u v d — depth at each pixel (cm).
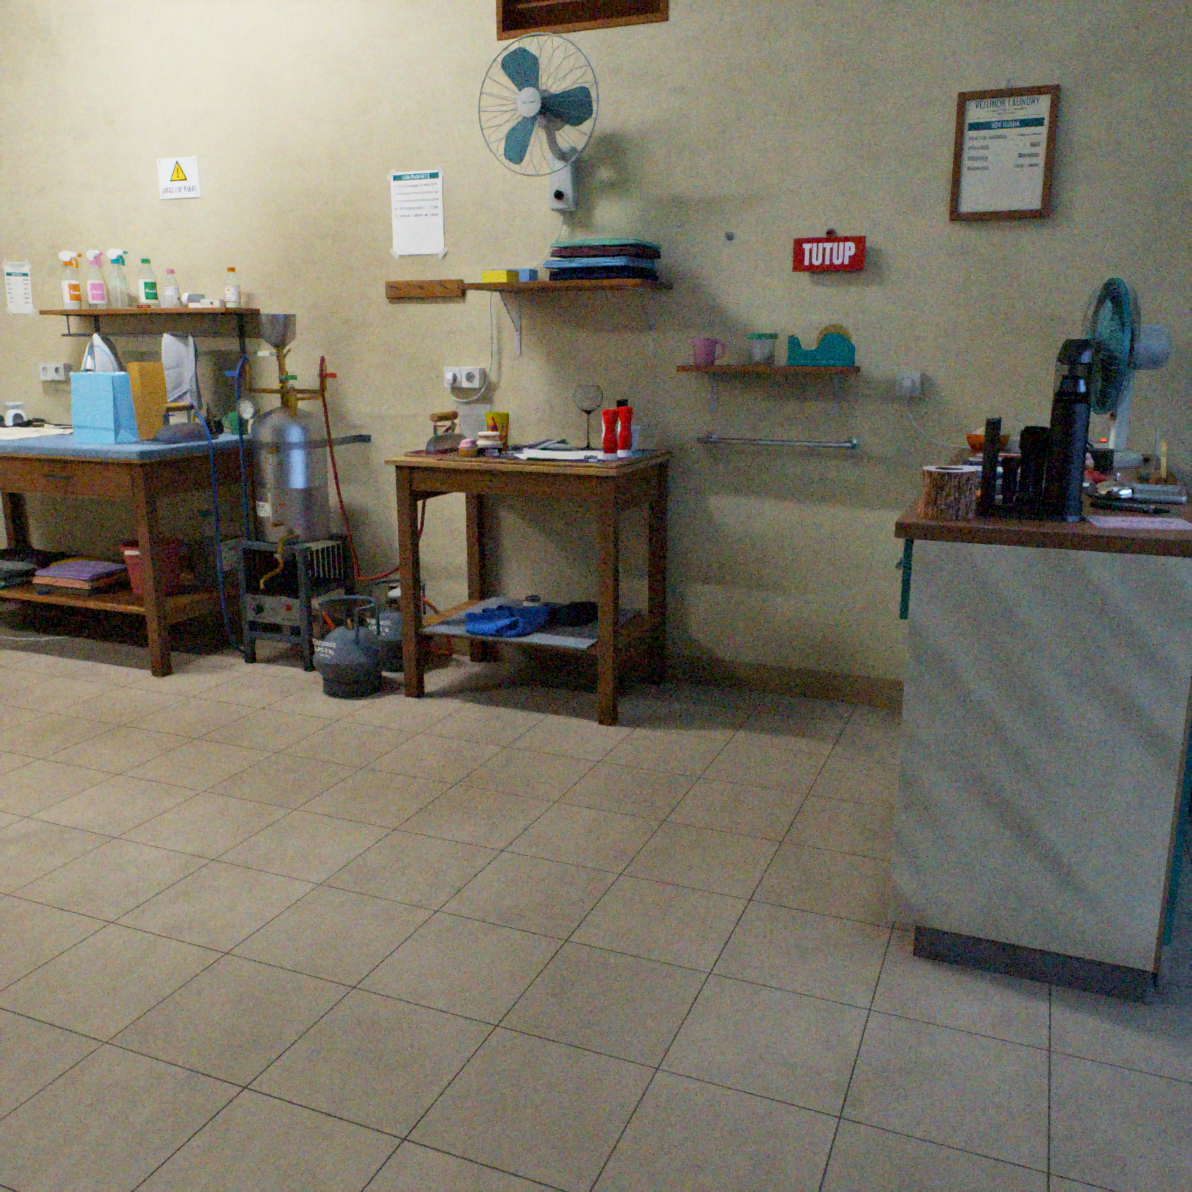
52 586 413.1
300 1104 170.1
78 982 202.5
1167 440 307.0
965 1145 161.4
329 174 392.9
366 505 417.1
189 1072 177.6
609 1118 167.0
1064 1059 180.7
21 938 217.4
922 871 205.7
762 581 362.0
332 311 404.6
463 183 373.5
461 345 386.8
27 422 455.7
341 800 282.8
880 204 323.1
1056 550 184.6
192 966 207.7
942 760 199.8
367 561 422.4
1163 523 188.6
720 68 332.6
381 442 408.4
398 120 377.9
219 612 456.4
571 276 336.7
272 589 397.3
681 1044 184.6
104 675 388.6
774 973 205.3
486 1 356.7
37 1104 170.1
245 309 409.0
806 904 230.5
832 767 304.6
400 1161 158.3
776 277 339.4
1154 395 305.9
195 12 400.3
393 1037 186.5
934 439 331.3
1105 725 187.4
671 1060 180.5
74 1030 188.4
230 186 410.4
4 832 264.4
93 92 425.8
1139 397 307.4
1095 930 195.5
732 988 200.6
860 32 315.4
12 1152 160.1
